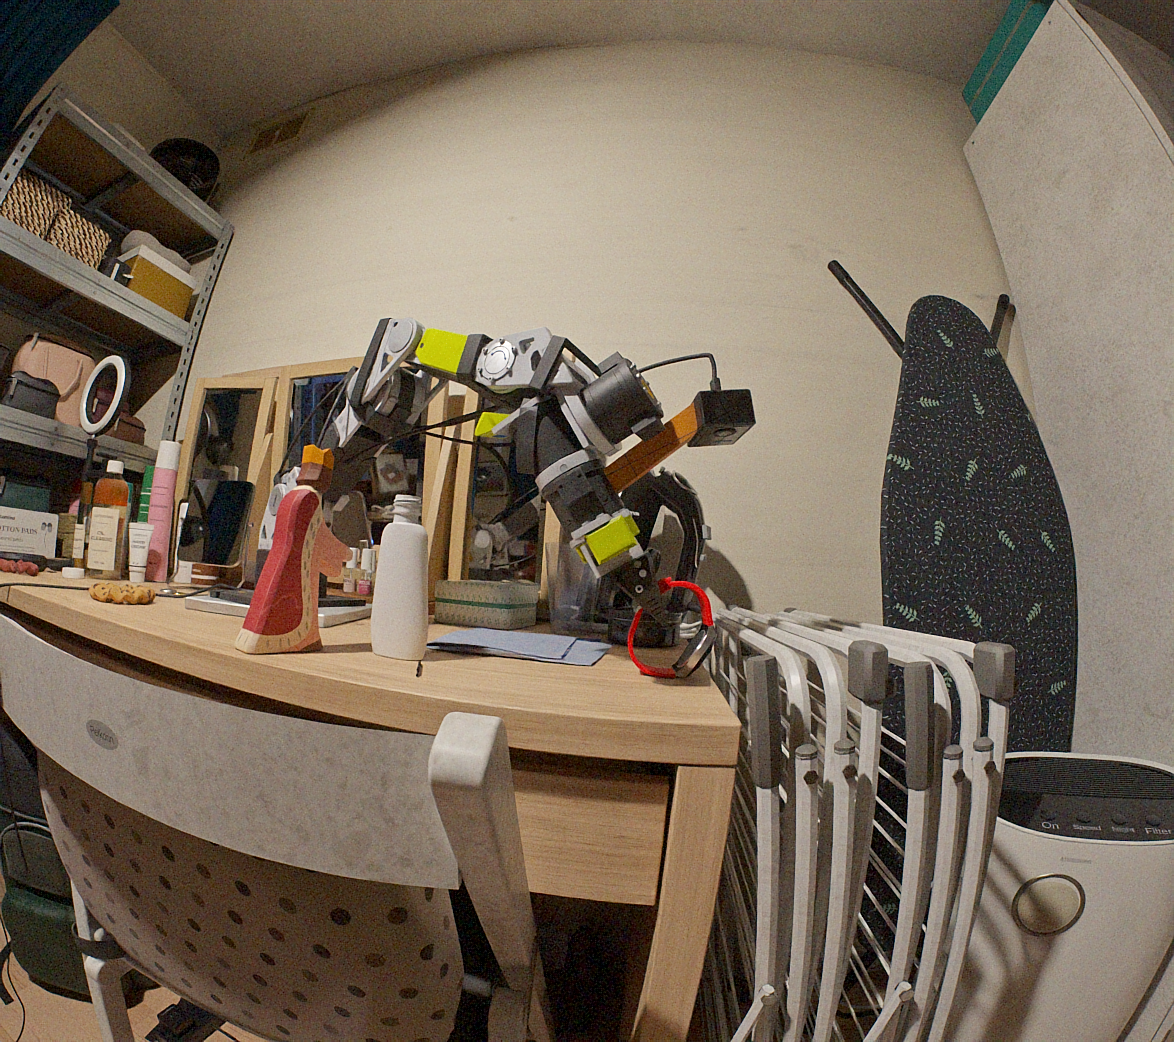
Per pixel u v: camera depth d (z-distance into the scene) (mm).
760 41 921
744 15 842
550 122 972
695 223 898
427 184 994
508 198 959
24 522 623
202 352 1041
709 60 944
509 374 389
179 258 964
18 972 285
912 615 655
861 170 866
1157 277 386
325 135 1077
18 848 356
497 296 934
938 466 694
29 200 457
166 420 975
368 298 977
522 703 278
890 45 810
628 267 906
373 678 298
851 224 858
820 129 887
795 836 245
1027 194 644
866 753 247
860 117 878
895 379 821
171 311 960
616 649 527
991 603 639
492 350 399
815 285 856
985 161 746
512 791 189
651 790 266
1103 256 491
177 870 178
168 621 372
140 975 420
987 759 211
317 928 172
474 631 553
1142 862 256
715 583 833
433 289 956
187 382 1039
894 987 201
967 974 362
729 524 838
